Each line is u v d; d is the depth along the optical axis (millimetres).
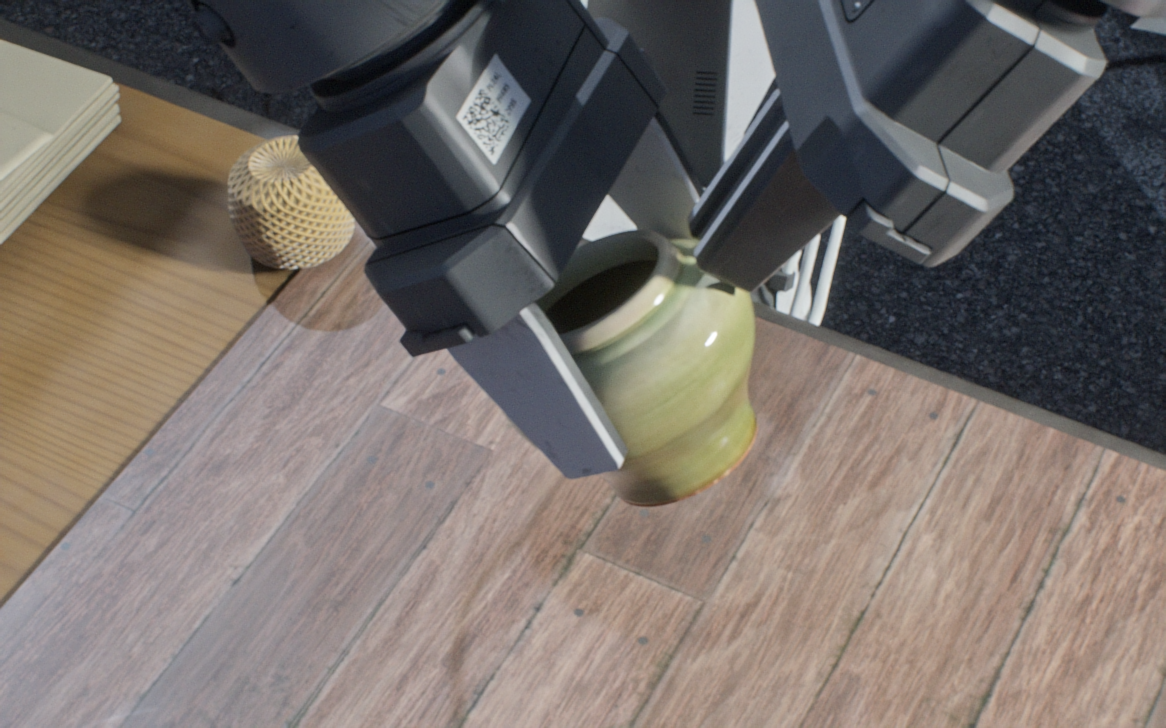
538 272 546
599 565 1001
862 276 2179
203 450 1049
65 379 1086
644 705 947
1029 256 2199
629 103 590
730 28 1176
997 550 1007
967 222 526
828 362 1091
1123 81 2393
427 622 978
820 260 2195
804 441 1054
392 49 539
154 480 1036
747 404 630
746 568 1000
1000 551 1007
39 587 992
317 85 567
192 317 1116
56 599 987
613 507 1025
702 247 593
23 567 1003
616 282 657
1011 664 963
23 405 1073
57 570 998
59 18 2468
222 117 1226
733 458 624
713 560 1003
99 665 962
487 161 542
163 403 1074
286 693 951
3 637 972
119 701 948
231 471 1040
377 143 540
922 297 2158
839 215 582
